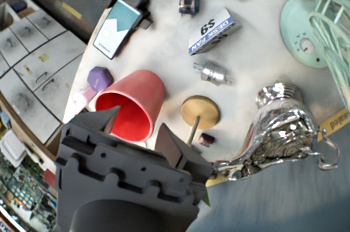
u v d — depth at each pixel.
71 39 1.192
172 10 0.242
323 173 0.205
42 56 0.974
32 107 0.825
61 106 0.960
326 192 0.177
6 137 0.819
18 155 0.877
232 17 0.222
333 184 0.173
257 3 0.192
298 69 0.231
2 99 0.679
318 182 0.204
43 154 0.797
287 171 0.281
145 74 0.312
